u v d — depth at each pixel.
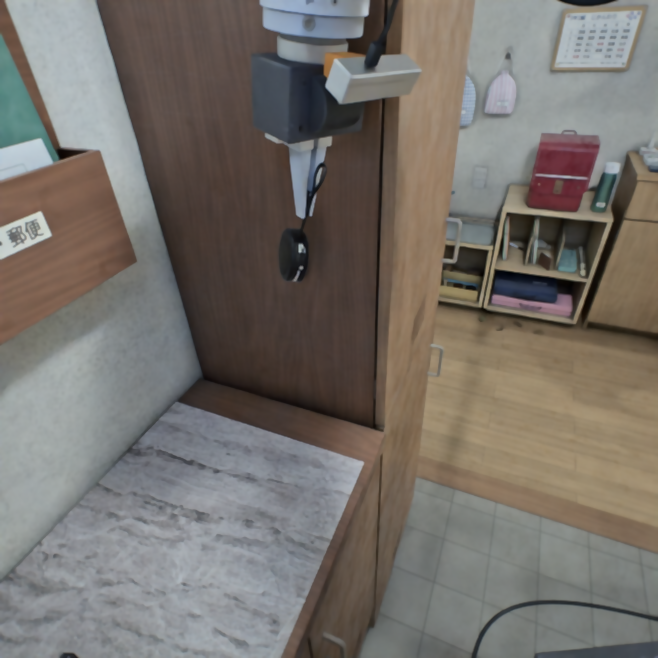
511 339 2.526
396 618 1.392
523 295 2.626
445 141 0.787
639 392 2.145
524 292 2.617
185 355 0.870
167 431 0.803
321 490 0.690
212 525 0.650
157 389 0.814
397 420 0.925
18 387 0.566
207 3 0.504
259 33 0.500
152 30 0.548
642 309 2.363
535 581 1.464
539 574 1.482
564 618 1.373
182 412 0.840
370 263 0.612
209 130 0.596
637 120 2.262
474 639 1.337
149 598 0.571
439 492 1.748
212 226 0.689
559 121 2.397
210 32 0.521
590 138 2.156
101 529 0.652
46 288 0.494
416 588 1.462
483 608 1.405
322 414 0.824
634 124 2.276
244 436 0.786
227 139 0.592
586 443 1.912
